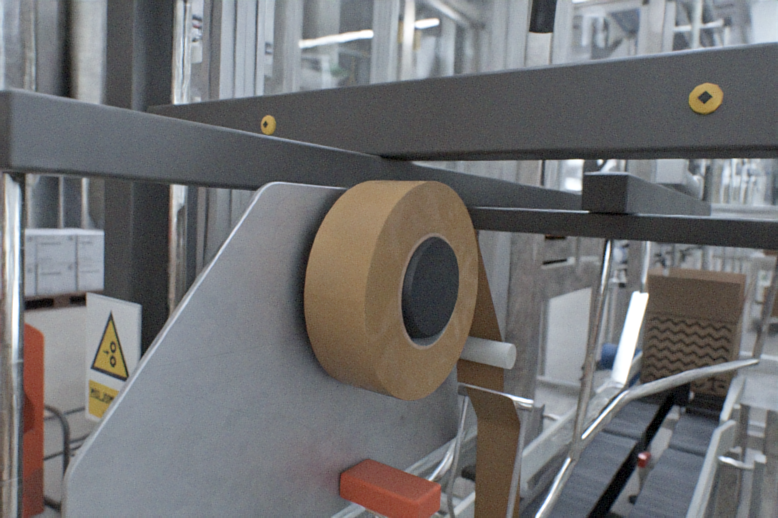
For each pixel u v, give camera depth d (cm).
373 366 34.3
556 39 151.9
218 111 57.2
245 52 76.7
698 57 33.0
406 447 49.6
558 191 83.3
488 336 51.2
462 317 43.6
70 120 26.0
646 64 34.6
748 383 195.1
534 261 156.0
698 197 94.9
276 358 35.5
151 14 64.9
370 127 46.5
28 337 194.1
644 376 189.5
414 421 50.3
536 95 38.5
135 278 66.1
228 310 32.0
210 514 32.2
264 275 34.0
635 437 143.8
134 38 63.6
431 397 52.5
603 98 36.1
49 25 1324.0
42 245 553.0
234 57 75.4
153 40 65.3
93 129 26.9
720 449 121.2
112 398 67.8
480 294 48.4
